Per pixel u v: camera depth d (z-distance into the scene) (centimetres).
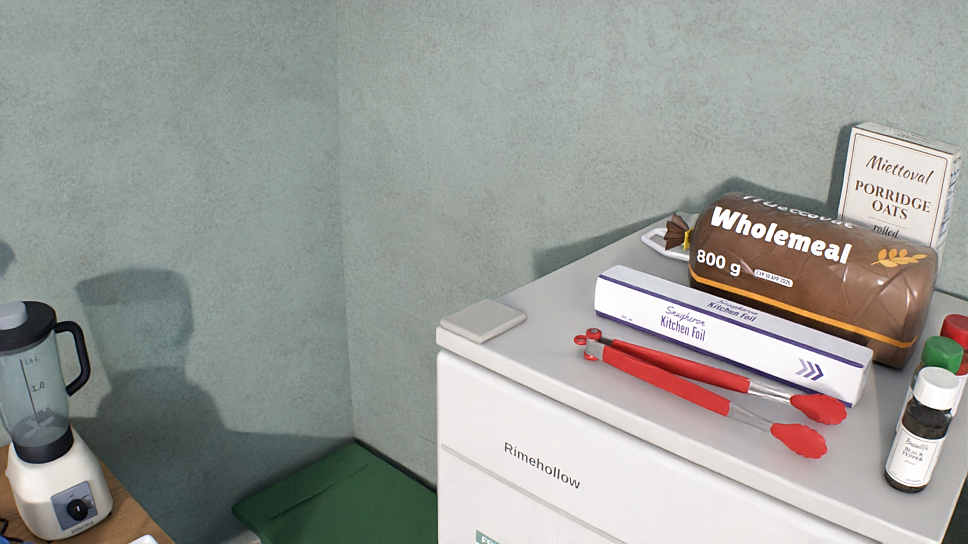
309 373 196.1
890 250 74.9
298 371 193.1
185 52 144.7
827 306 78.0
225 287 169.3
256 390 184.3
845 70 100.1
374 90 168.3
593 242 140.7
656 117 124.3
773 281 81.6
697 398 69.4
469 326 82.7
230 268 168.9
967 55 86.8
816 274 77.9
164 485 169.9
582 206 140.0
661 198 128.3
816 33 101.4
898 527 53.6
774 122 110.4
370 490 189.9
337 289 195.4
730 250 84.1
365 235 185.1
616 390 73.2
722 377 71.8
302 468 203.5
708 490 65.2
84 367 115.2
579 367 77.0
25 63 119.9
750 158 115.0
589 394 72.6
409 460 200.6
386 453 207.1
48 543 110.5
